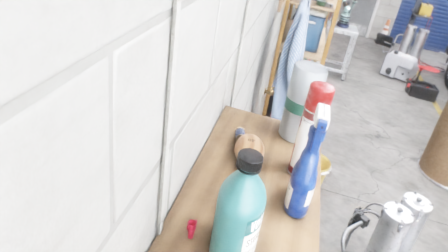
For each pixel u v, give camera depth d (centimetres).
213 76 87.3
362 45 742.7
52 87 28.4
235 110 113.0
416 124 473.1
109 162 41.7
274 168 90.9
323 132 70.4
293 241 71.7
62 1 26.9
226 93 112.6
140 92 45.5
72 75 30.7
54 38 27.0
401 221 194.5
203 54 73.2
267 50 241.6
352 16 787.2
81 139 34.2
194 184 81.3
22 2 23.1
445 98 565.4
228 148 95.2
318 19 329.7
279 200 81.2
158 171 61.2
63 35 28.0
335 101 495.2
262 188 59.1
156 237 67.4
